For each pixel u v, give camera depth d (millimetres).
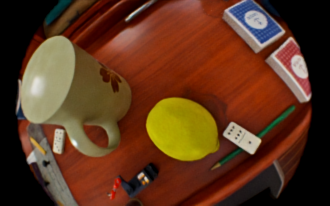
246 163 168
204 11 225
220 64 205
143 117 217
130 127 219
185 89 210
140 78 229
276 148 147
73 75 107
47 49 122
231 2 217
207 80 205
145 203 194
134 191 165
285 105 176
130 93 222
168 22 236
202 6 227
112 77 174
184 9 234
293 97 174
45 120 107
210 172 184
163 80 220
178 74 216
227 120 190
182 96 209
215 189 162
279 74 181
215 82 202
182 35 226
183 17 231
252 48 196
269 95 183
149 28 242
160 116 142
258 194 549
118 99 185
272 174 555
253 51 197
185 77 213
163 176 196
